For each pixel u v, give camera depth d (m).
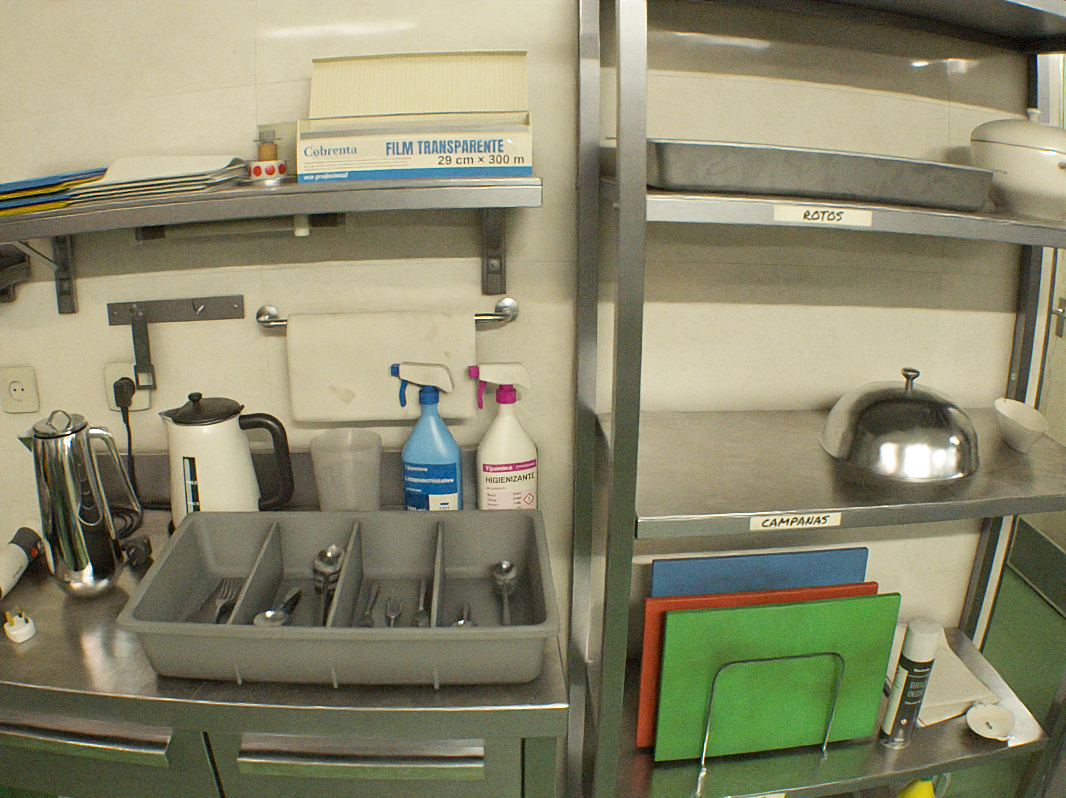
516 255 1.390
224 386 1.436
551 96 1.307
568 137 1.330
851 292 1.432
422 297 1.405
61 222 1.077
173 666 0.967
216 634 0.933
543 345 1.441
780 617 1.275
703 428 1.399
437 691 0.987
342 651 0.962
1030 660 2.384
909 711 1.296
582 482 1.486
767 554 1.436
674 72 1.300
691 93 1.313
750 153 0.998
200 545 1.220
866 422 1.223
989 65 1.298
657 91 1.310
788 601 1.315
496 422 1.359
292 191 1.088
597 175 1.319
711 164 1.004
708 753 1.337
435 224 1.367
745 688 1.306
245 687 0.977
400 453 1.464
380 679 0.982
